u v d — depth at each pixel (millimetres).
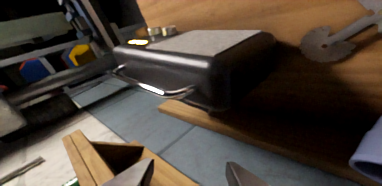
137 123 510
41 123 652
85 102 872
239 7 268
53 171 408
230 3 274
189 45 231
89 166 209
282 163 263
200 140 363
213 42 224
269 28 256
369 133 178
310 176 233
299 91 282
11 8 1603
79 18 680
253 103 365
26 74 1019
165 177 275
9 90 608
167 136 409
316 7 207
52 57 2200
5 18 1890
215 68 175
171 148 366
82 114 717
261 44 215
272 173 252
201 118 395
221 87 186
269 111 348
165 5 373
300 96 285
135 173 113
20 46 1999
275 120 319
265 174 254
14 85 1628
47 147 532
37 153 514
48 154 490
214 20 312
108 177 183
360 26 183
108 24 668
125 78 265
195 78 197
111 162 322
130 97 746
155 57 239
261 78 242
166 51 234
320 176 230
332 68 232
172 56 217
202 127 403
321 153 234
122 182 102
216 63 176
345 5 189
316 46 223
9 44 595
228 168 127
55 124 698
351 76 223
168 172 283
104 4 2095
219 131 353
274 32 255
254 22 266
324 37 210
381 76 203
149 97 681
